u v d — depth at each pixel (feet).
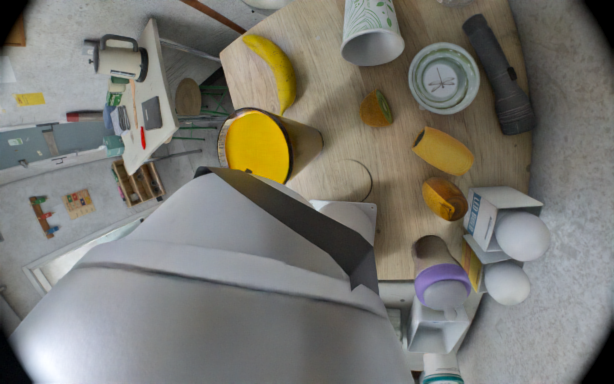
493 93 0.503
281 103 0.814
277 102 0.903
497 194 0.548
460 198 0.504
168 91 1.862
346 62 0.704
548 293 0.387
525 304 0.518
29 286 2.189
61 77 1.353
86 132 3.147
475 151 0.619
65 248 3.648
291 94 0.783
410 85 0.586
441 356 0.946
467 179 0.673
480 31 0.384
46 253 2.997
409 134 0.719
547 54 0.280
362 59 0.661
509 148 0.543
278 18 0.719
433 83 0.581
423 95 0.610
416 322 0.899
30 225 2.654
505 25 0.369
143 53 1.701
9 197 2.086
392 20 0.430
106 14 1.068
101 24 1.141
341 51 0.569
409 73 0.570
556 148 0.363
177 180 6.671
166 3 1.428
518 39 0.366
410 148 0.738
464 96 0.535
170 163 6.480
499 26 0.383
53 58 1.014
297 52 0.762
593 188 0.226
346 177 0.912
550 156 0.400
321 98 0.811
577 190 0.289
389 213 0.888
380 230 0.943
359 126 0.794
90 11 0.894
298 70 0.797
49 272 4.753
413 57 0.591
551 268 0.395
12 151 1.539
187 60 2.869
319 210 0.969
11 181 2.152
